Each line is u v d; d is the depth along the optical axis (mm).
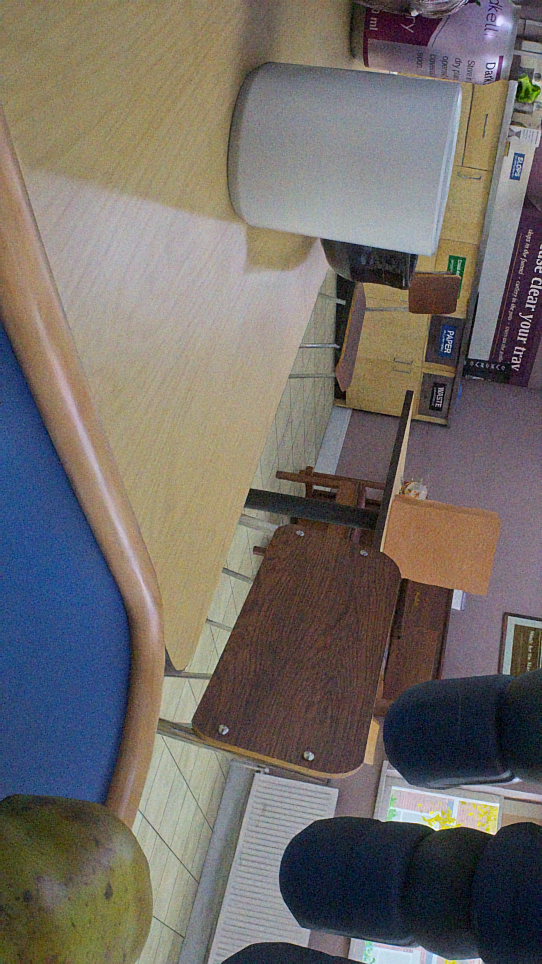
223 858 4240
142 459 300
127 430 279
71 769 236
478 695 93
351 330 3070
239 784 4494
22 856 138
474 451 6129
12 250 141
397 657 4720
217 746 874
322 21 435
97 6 190
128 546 233
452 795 4720
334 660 1045
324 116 314
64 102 187
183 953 3924
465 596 5115
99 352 243
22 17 159
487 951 73
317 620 1096
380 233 343
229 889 4081
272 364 495
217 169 317
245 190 332
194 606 413
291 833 4292
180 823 3528
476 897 74
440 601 4970
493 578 5478
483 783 93
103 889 150
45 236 195
